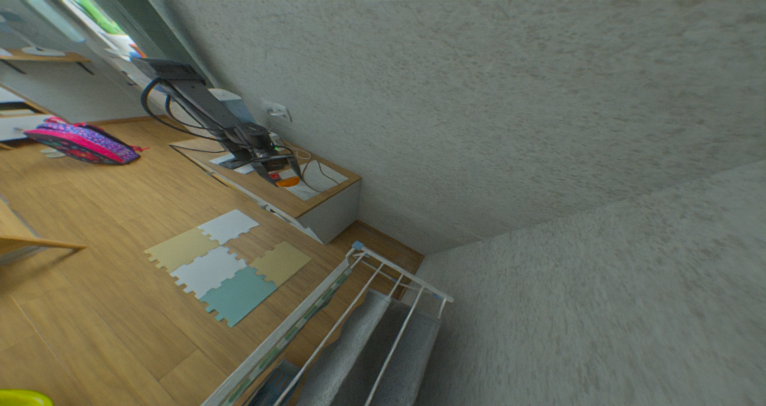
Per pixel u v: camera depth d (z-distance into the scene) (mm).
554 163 349
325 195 657
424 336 334
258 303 890
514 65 269
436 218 754
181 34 634
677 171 270
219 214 1219
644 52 206
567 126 294
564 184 371
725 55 184
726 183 236
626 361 199
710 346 166
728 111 209
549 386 237
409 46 317
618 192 333
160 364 692
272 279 982
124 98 1655
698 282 197
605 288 263
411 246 1239
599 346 225
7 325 687
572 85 255
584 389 210
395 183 699
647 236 266
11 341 662
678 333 185
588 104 262
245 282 946
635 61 214
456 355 402
